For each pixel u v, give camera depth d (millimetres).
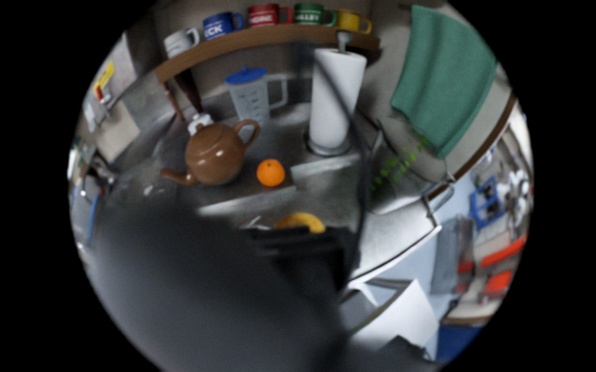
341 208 295
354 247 94
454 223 834
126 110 202
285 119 443
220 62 295
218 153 232
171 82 262
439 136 194
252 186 318
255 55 317
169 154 379
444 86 125
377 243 255
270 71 382
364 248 251
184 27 128
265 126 425
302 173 337
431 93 159
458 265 569
